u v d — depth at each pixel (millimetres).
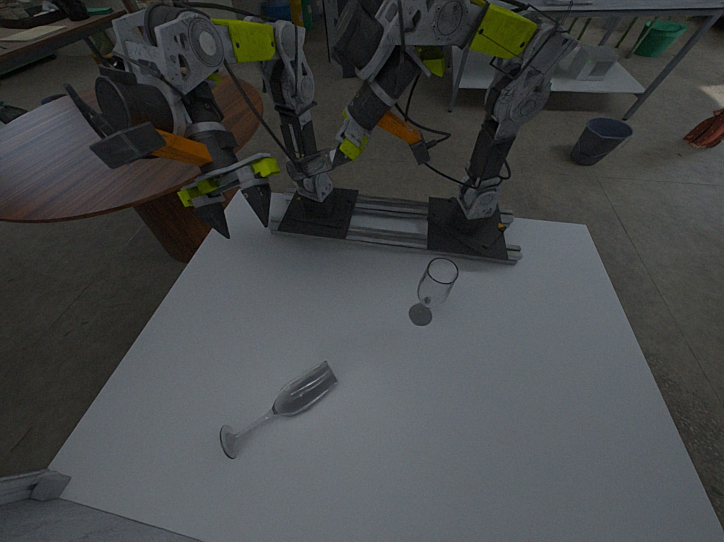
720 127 1999
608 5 1836
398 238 668
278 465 440
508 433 453
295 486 423
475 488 414
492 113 411
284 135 526
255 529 397
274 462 442
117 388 520
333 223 687
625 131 1896
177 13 262
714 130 2019
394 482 421
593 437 446
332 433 463
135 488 430
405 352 539
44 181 959
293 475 431
